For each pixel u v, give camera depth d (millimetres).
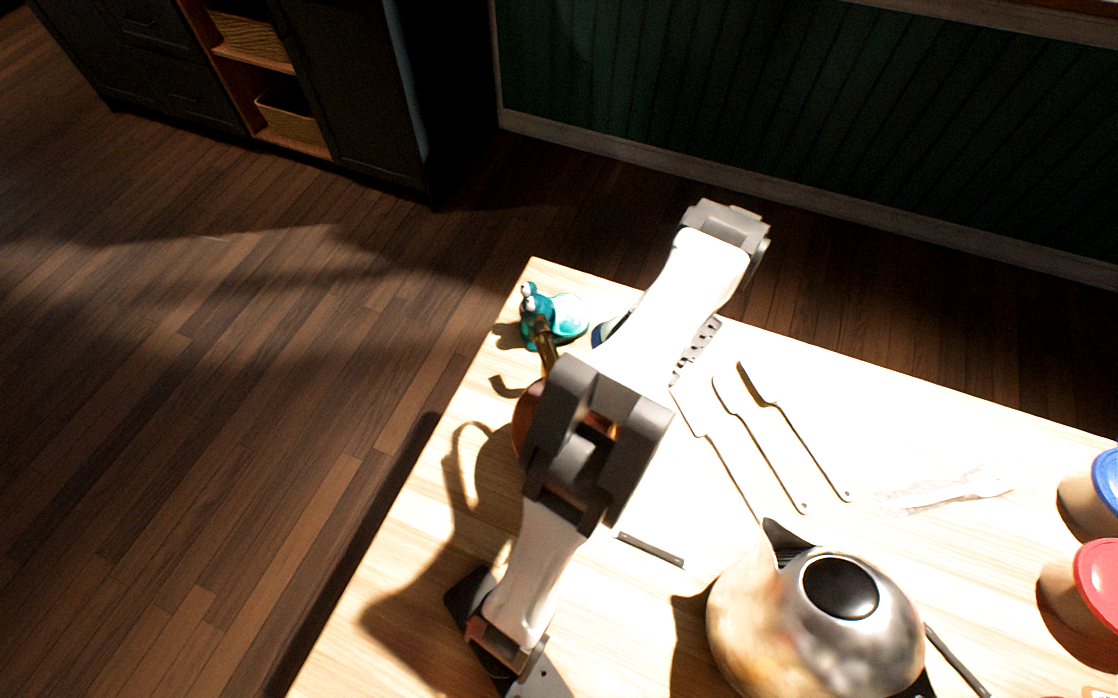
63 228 2235
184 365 1883
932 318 1927
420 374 1847
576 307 854
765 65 1831
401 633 678
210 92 2188
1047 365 1821
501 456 796
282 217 2245
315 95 1946
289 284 2061
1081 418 1720
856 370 859
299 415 1776
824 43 1704
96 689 1387
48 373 1877
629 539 725
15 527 1604
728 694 639
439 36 1837
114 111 2622
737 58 1847
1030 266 2022
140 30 2048
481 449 802
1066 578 697
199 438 1741
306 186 2338
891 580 486
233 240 2183
